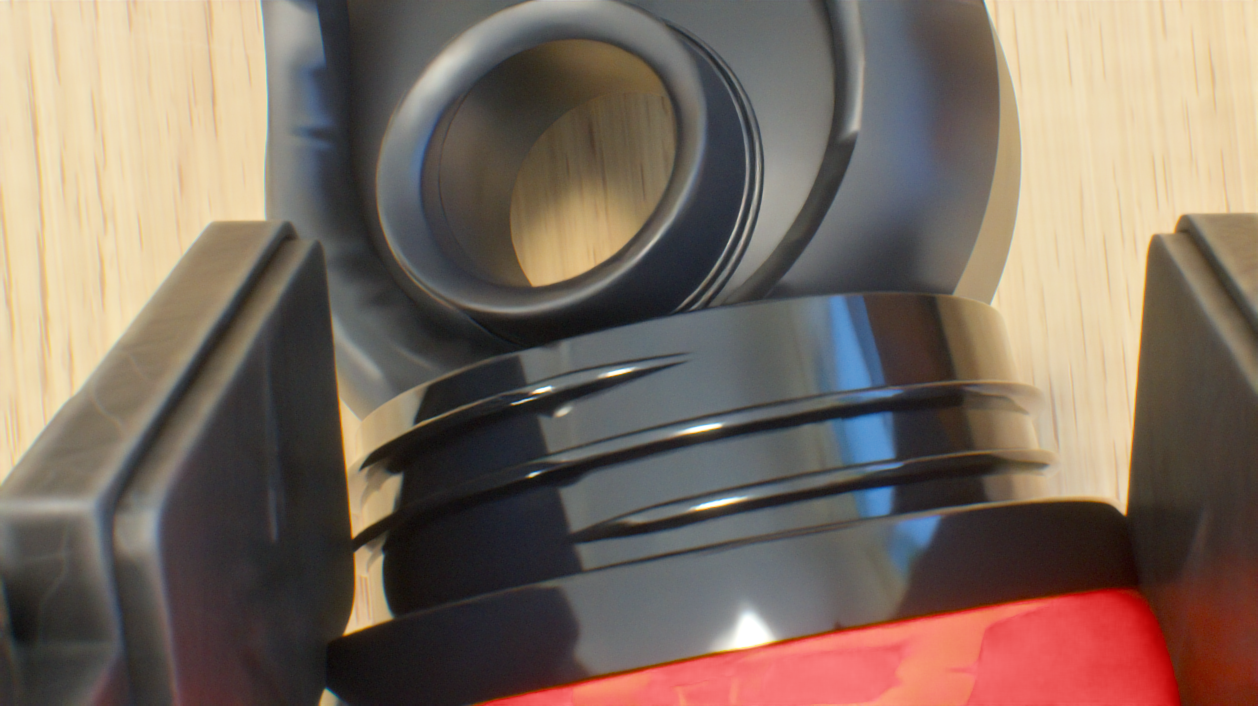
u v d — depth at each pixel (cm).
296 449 11.0
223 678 9.4
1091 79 16.5
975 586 10.8
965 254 12.9
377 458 12.2
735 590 10.4
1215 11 16.4
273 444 10.5
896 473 11.4
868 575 10.6
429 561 11.8
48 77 16.7
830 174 12.4
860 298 11.9
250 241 11.2
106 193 16.7
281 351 10.7
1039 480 12.8
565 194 16.6
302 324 11.2
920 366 12.0
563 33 12.6
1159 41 16.4
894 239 12.5
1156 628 11.5
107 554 8.3
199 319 10.1
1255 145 16.4
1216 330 10.2
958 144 12.8
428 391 12.1
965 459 11.7
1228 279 10.6
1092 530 11.8
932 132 12.7
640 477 11.2
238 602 9.7
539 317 11.5
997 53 13.5
